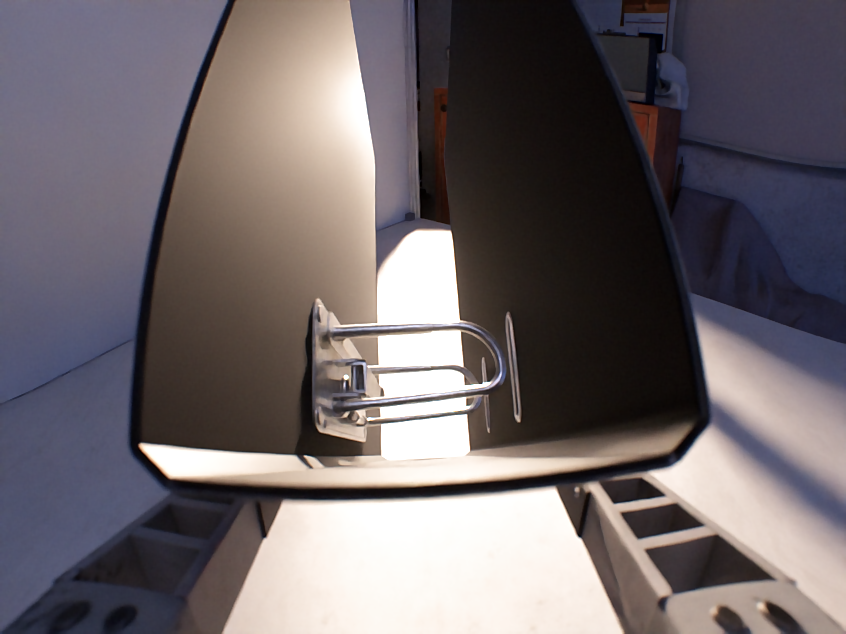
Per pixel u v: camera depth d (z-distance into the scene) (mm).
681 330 52
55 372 564
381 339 660
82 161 515
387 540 370
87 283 578
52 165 483
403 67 960
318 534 374
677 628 53
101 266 591
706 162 1266
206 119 69
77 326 580
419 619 300
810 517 336
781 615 52
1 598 294
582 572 327
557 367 110
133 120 556
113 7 474
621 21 1194
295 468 101
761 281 1095
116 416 501
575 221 90
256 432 90
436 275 848
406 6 883
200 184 69
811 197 1068
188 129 63
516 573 334
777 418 457
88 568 62
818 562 301
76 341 584
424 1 1489
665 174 1181
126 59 510
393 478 55
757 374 539
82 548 329
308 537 370
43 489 384
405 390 557
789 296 1069
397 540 370
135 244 631
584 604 299
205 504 88
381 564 347
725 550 69
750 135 1104
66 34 448
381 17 854
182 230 63
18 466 411
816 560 303
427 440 481
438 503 406
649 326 61
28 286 502
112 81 507
